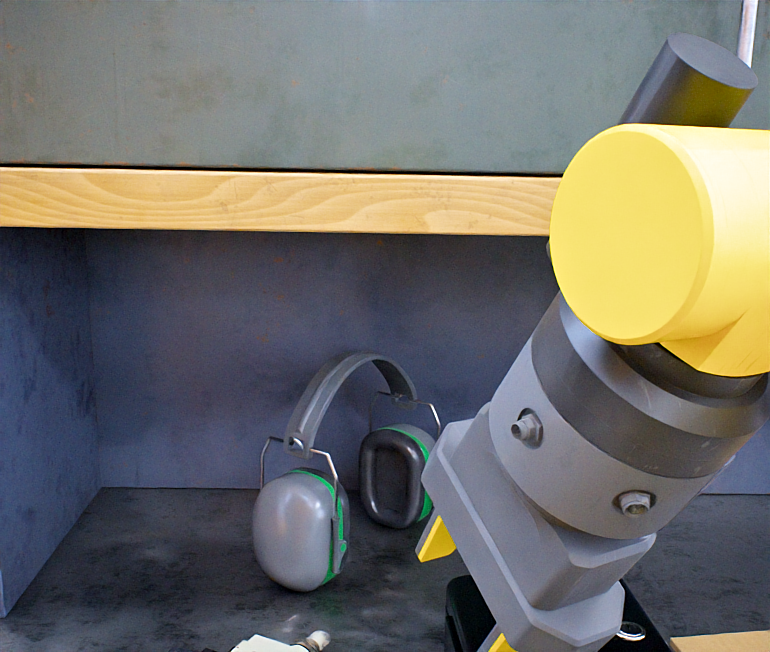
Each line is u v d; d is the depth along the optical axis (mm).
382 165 677
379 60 659
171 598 822
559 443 323
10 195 675
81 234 971
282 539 801
